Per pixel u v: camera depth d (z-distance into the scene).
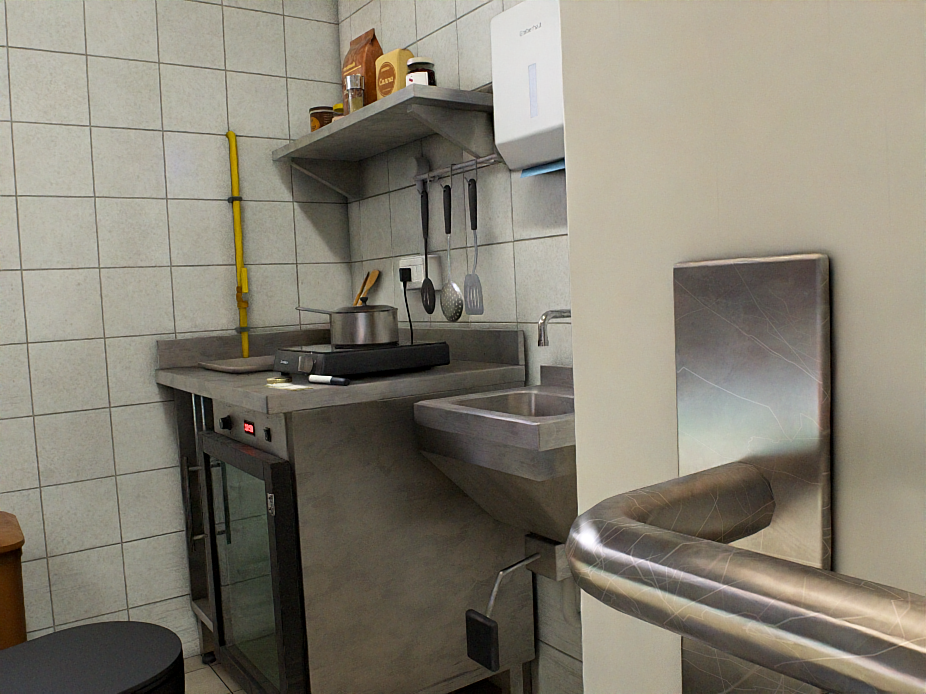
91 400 2.179
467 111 1.870
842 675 0.095
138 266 2.244
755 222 0.174
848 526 0.161
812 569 0.108
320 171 2.427
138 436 2.256
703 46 0.182
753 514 0.167
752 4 0.170
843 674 0.095
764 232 0.173
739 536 0.168
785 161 0.167
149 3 2.232
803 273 0.161
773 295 0.168
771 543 0.173
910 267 0.147
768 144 0.170
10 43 2.030
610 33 0.206
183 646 2.345
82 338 2.161
